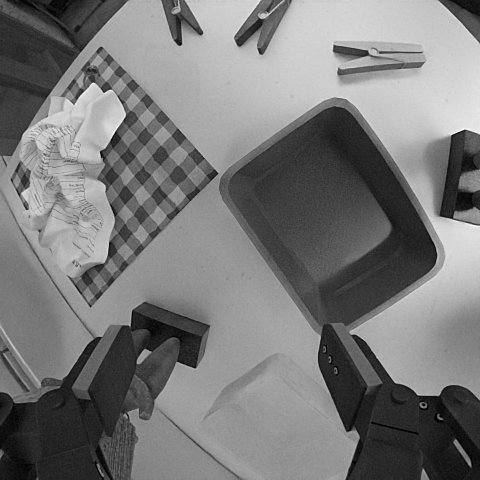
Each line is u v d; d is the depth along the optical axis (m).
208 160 0.221
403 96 0.186
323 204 0.210
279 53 0.198
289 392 0.239
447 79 0.175
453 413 0.053
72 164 0.207
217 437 0.264
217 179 0.222
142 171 0.231
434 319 0.206
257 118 0.209
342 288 0.215
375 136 0.151
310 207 0.212
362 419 0.069
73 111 0.199
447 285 0.200
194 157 0.221
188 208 0.230
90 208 0.227
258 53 0.200
